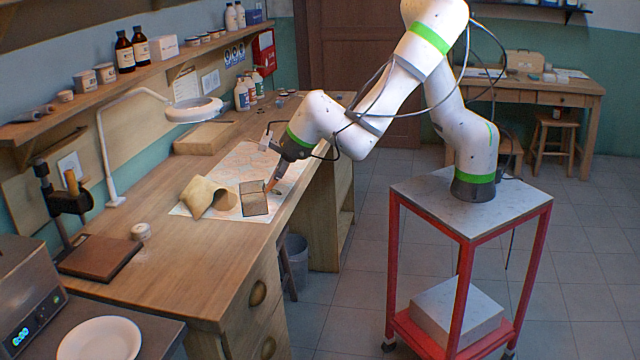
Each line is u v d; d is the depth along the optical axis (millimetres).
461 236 1222
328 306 2149
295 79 3960
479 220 1267
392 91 1159
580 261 2272
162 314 944
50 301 879
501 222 1248
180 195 1432
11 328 760
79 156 1229
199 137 1797
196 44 1693
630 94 3240
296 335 1982
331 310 2122
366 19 3439
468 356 1525
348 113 1183
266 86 2786
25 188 1021
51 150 1111
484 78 3020
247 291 1086
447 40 1113
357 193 3182
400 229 2730
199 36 1752
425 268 2366
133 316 915
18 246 859
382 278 2318
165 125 1688
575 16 3104
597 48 3164
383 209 2960
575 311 1928
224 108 1192
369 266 2419
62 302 918
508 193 1399
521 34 3303
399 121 3767
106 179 1351
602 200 2847
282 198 1374
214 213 1313
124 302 964
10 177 967
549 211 1369
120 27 1381
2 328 736
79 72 1216
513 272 2262
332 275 2368
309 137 1225
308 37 3610
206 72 1978
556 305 1989
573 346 1731
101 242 1159
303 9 3554
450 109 1414
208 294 982
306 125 1205
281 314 1365
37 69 1046
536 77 2948
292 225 2310
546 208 1353
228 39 1839
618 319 1821
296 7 3559
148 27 1539
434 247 2534
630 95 3244
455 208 1338
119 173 1456
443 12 1087
